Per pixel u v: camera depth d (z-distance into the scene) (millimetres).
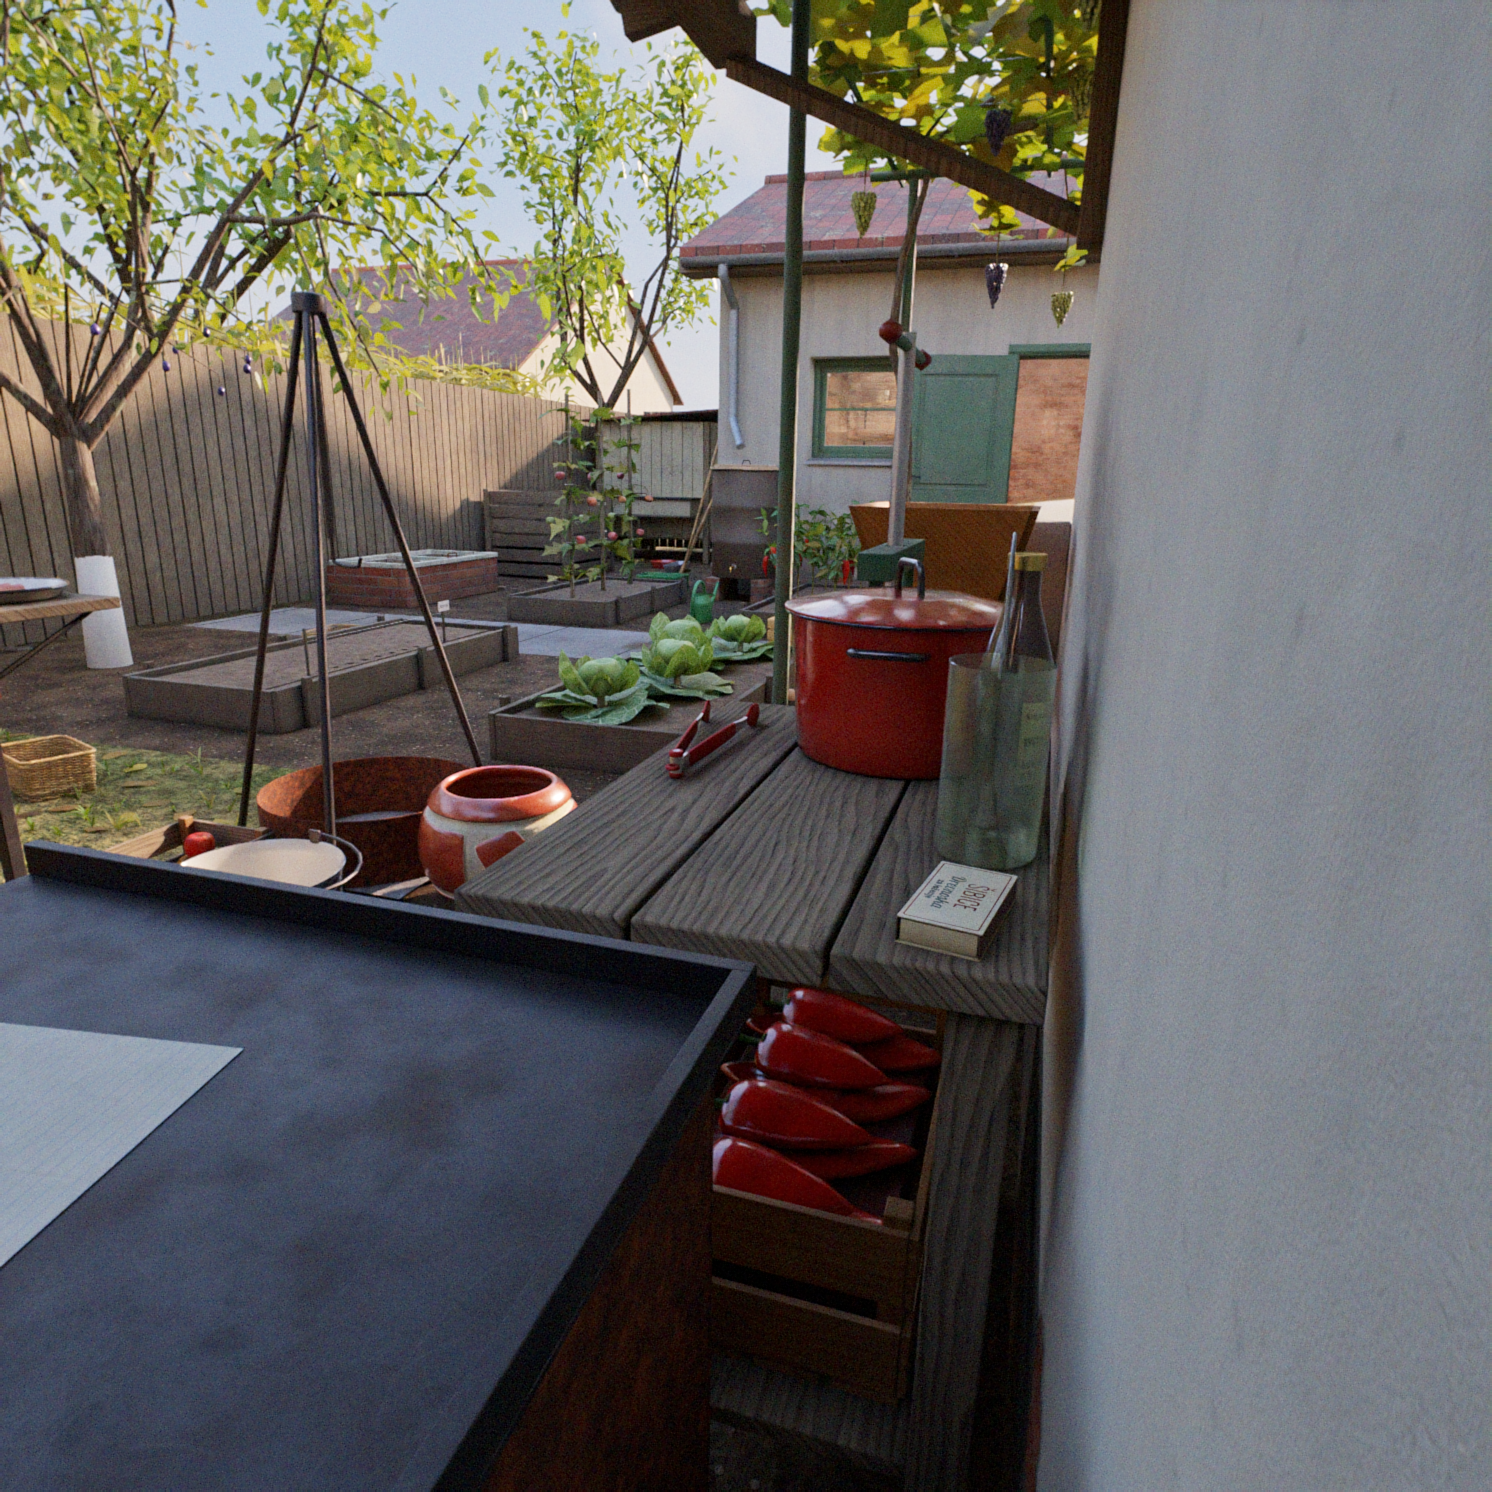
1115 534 811
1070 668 1488
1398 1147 133
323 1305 371
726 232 8002
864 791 992
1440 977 125
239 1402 332
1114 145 2112
